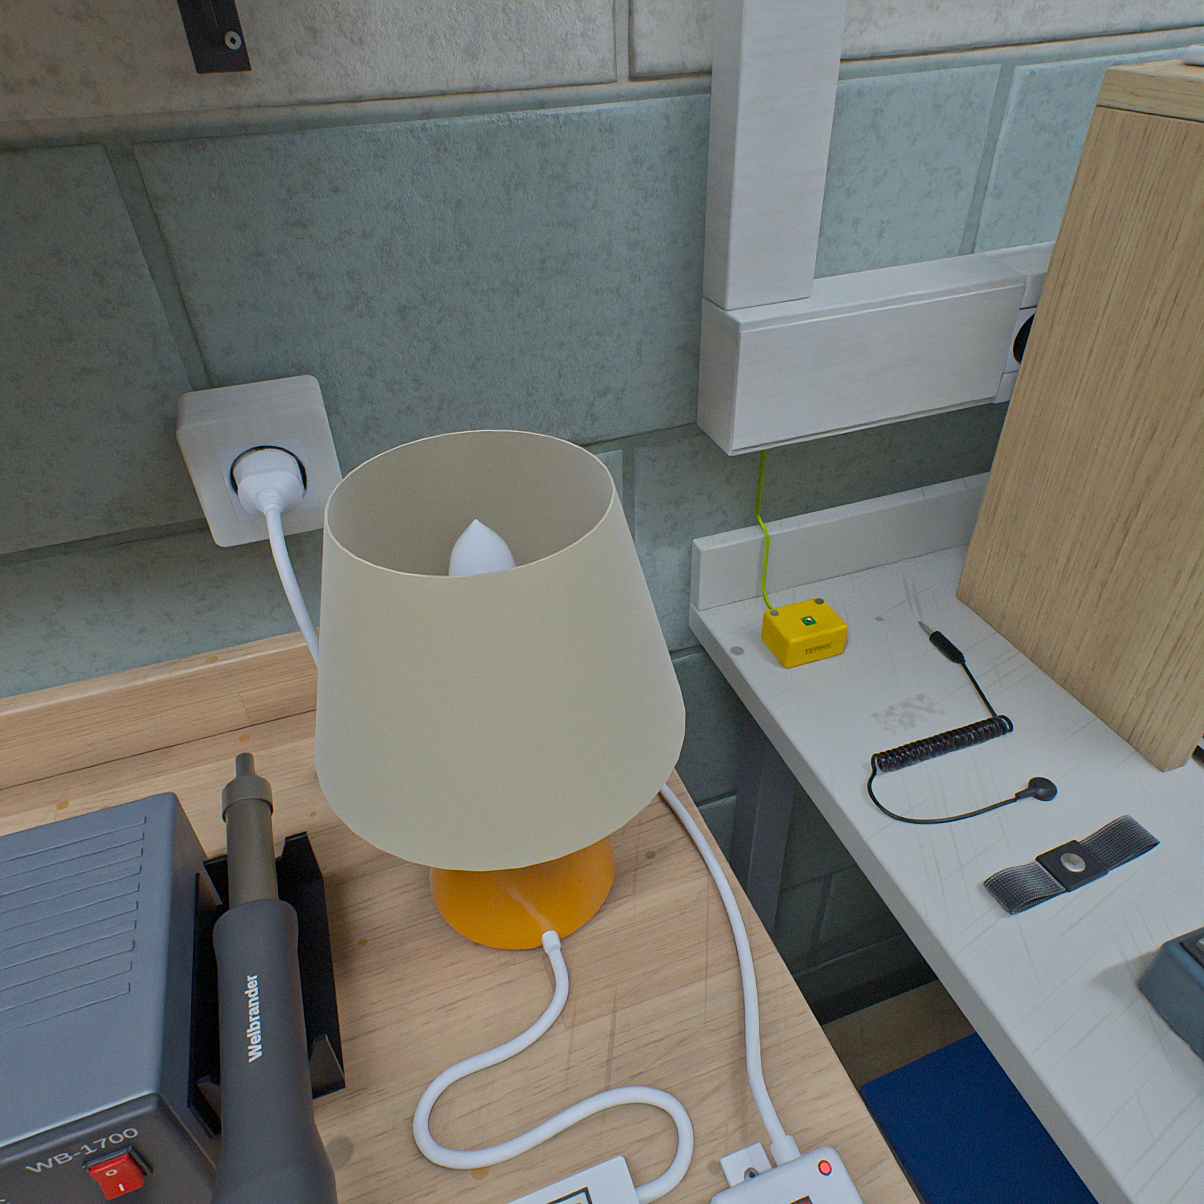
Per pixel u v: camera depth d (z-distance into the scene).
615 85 0.468
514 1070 0.409
